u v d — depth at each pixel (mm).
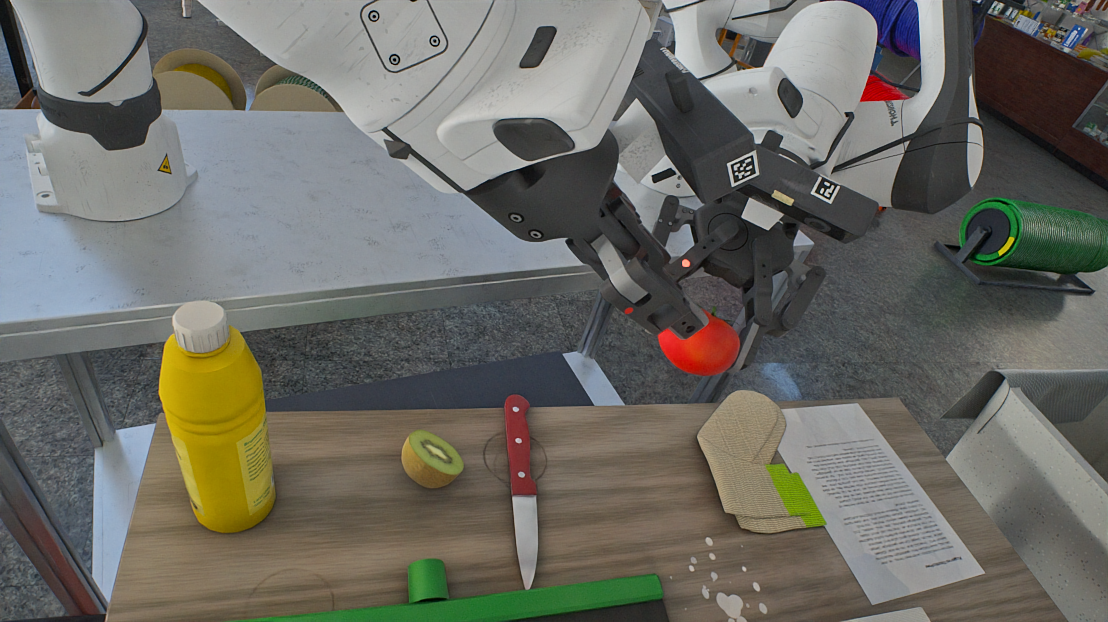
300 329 1805
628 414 703
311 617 435
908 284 3032
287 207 791
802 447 731
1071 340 3054
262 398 431
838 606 579
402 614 454
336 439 582
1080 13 7228
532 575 523
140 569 450
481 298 821
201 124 892
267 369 1665
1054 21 7867
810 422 769
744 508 624
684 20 936
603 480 624
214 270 672
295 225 767
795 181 397
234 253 701
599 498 607
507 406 654
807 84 470
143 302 612
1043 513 830
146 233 689
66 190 663
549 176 279
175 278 648
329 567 490
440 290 778
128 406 1470
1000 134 6336
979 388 940
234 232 728
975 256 3316
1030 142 6476
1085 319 3302
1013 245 3135
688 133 276
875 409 823
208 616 439
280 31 210
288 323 707
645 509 610
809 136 453
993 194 4598
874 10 3171
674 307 322
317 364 1723
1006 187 4849
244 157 854
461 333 1964
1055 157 6269
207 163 821
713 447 675
